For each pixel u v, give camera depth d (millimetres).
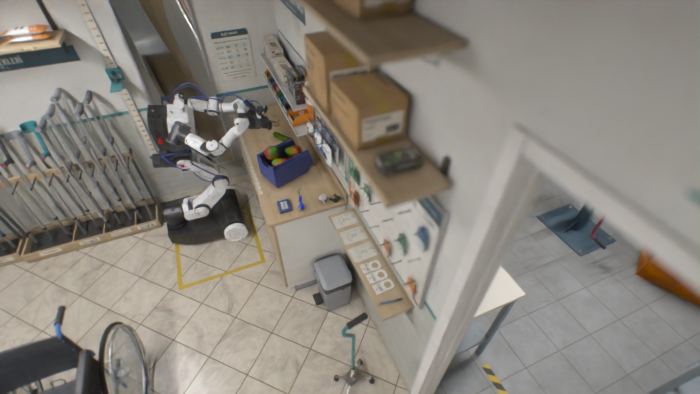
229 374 2383
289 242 2413
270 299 2789
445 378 2347
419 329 1792
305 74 2291
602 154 660
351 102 1174
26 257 3018
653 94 557
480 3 835
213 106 2698
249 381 2349
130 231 3252
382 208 1759
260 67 3089
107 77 2690
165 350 2507
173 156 2683
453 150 1098
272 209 2322
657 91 551
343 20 1019
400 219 1587
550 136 756
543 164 777
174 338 2570
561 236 3203
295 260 2571
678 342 2500
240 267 3012
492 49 840
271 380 2352
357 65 1350
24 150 2693
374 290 1829
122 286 2891
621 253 3071
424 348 1799
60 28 2397
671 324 2598
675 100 532
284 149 2591
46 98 2627
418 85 1181
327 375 2370
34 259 3060
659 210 595
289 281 2715
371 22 1004
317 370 2394
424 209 1346
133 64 2701
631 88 584
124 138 3035
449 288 1372
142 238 3260
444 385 2316
